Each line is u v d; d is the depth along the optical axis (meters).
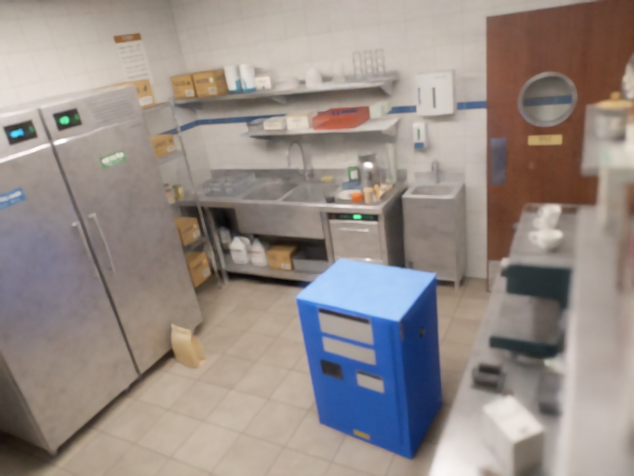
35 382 2.753
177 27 4.436
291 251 4.341
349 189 3.979
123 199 3.197
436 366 2.725
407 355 2.349
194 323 3.891
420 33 3.505
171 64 4.434
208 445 2.883
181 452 2.865
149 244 3.420
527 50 3.042
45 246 2.748
